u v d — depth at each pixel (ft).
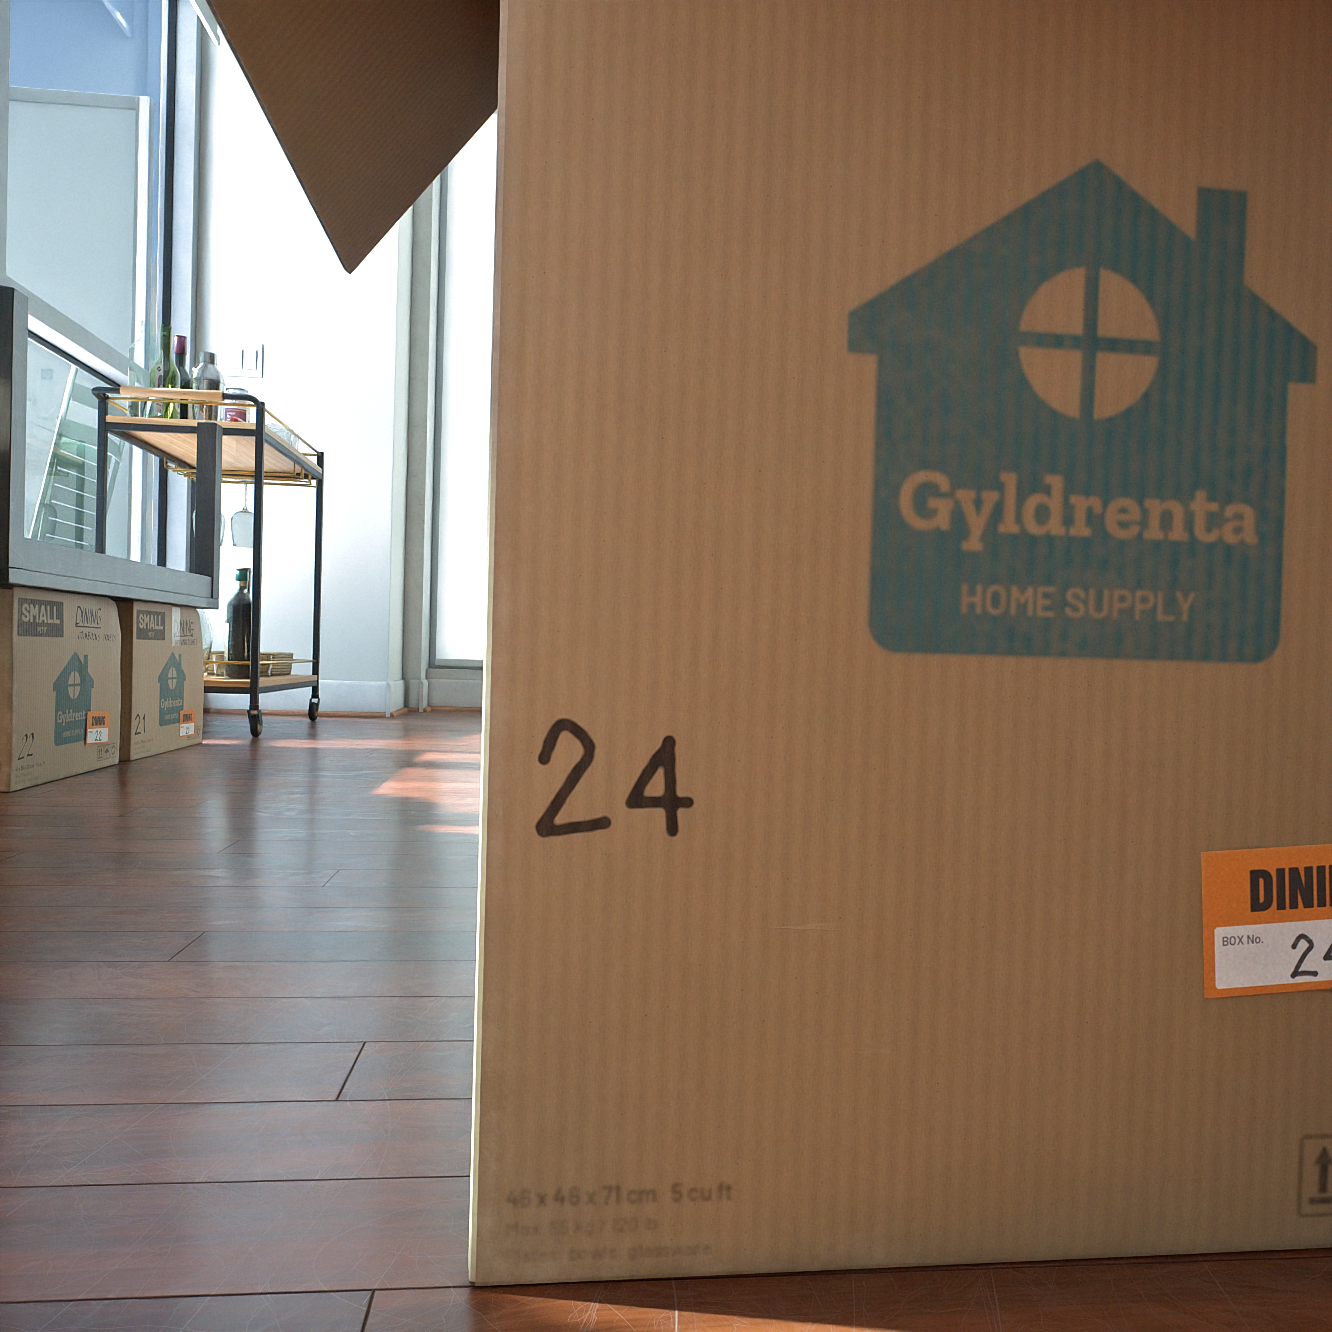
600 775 1.278
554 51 1.254
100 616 6.219
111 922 2.886
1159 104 1.346
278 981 2.423
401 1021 2.186
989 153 1.320
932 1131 1.338
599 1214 1.289
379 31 1.997
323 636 11.625
